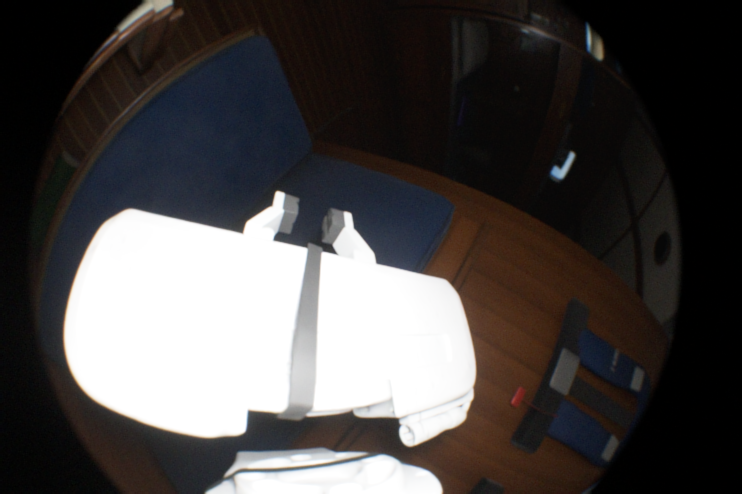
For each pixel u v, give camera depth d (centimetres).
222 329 6.0
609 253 79.5
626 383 14.5
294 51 70.7
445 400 8.3
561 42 32.4
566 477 13.3
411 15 73.0
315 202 50.3
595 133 82.5
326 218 14.2
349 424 30.2
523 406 27.1
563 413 19.8
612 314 26.9
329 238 13.6
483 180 215.2
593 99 63.6
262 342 6.5
